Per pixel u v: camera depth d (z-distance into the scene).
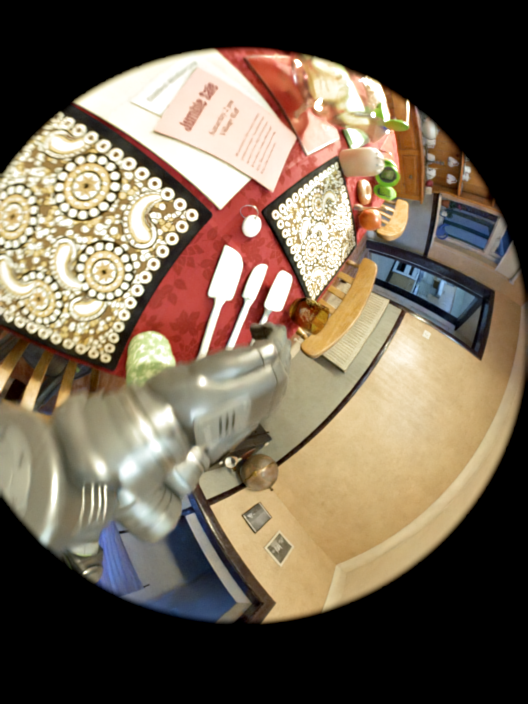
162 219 0.161
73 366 0.265
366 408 1.210
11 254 0.057
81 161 0.061
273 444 1.642
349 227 0.354
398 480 0.677
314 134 0.152
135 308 0.203
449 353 0.772
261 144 0.144
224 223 0.209
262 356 0.101
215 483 1.098
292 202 0.235
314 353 0.479
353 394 1.346
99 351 0.197
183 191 0.152
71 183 0.070
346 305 0.500
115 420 0.051
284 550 0.606
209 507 0.818
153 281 0.200
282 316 0.399
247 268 0.275
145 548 1.156
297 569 0.424
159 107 0.059
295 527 0.906
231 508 0.913
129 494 0.071
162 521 0.071
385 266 2.912
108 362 0.214
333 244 0.356
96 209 0.108
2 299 0.065
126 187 0.113
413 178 0.454
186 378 0.081
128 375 0.170
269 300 0.323
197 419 0.075
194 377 0.083
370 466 0.924
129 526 0.056
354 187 0.282
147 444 0.054
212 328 0.295
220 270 0.243
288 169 0.193
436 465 0.492
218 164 0.147
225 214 0.202
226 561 0.439
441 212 0.548
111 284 0.168
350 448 1.135
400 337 1.207
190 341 0.292
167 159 0.115
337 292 0.531
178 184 0.143
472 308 0.795
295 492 1.209
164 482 0.107
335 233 0.337
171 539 1.645
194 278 0.235
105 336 0.194
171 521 0.076
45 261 0.096
